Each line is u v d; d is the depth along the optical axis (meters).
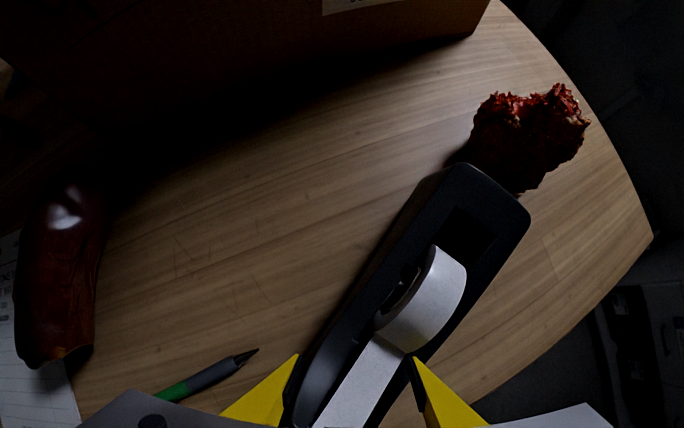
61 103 0.109
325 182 0.182
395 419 0.143
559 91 0.106
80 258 0.127
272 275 0.166
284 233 0.173
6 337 0.141
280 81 0.196
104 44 0.098
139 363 0.148
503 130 0.137
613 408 0.780
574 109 0.104
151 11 0.098
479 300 0.162
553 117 0.109
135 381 0.145
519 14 1.519
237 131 0.192
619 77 0.736
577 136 0.106
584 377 0.878
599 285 0.162
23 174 0.186
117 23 0.092
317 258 0.169
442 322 0.100
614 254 0.169
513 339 0.155
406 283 0.126
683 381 0.413
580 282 0.164
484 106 0.148
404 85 0.205
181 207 0.177
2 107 0.214
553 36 0.959
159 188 0.181
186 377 0.148
